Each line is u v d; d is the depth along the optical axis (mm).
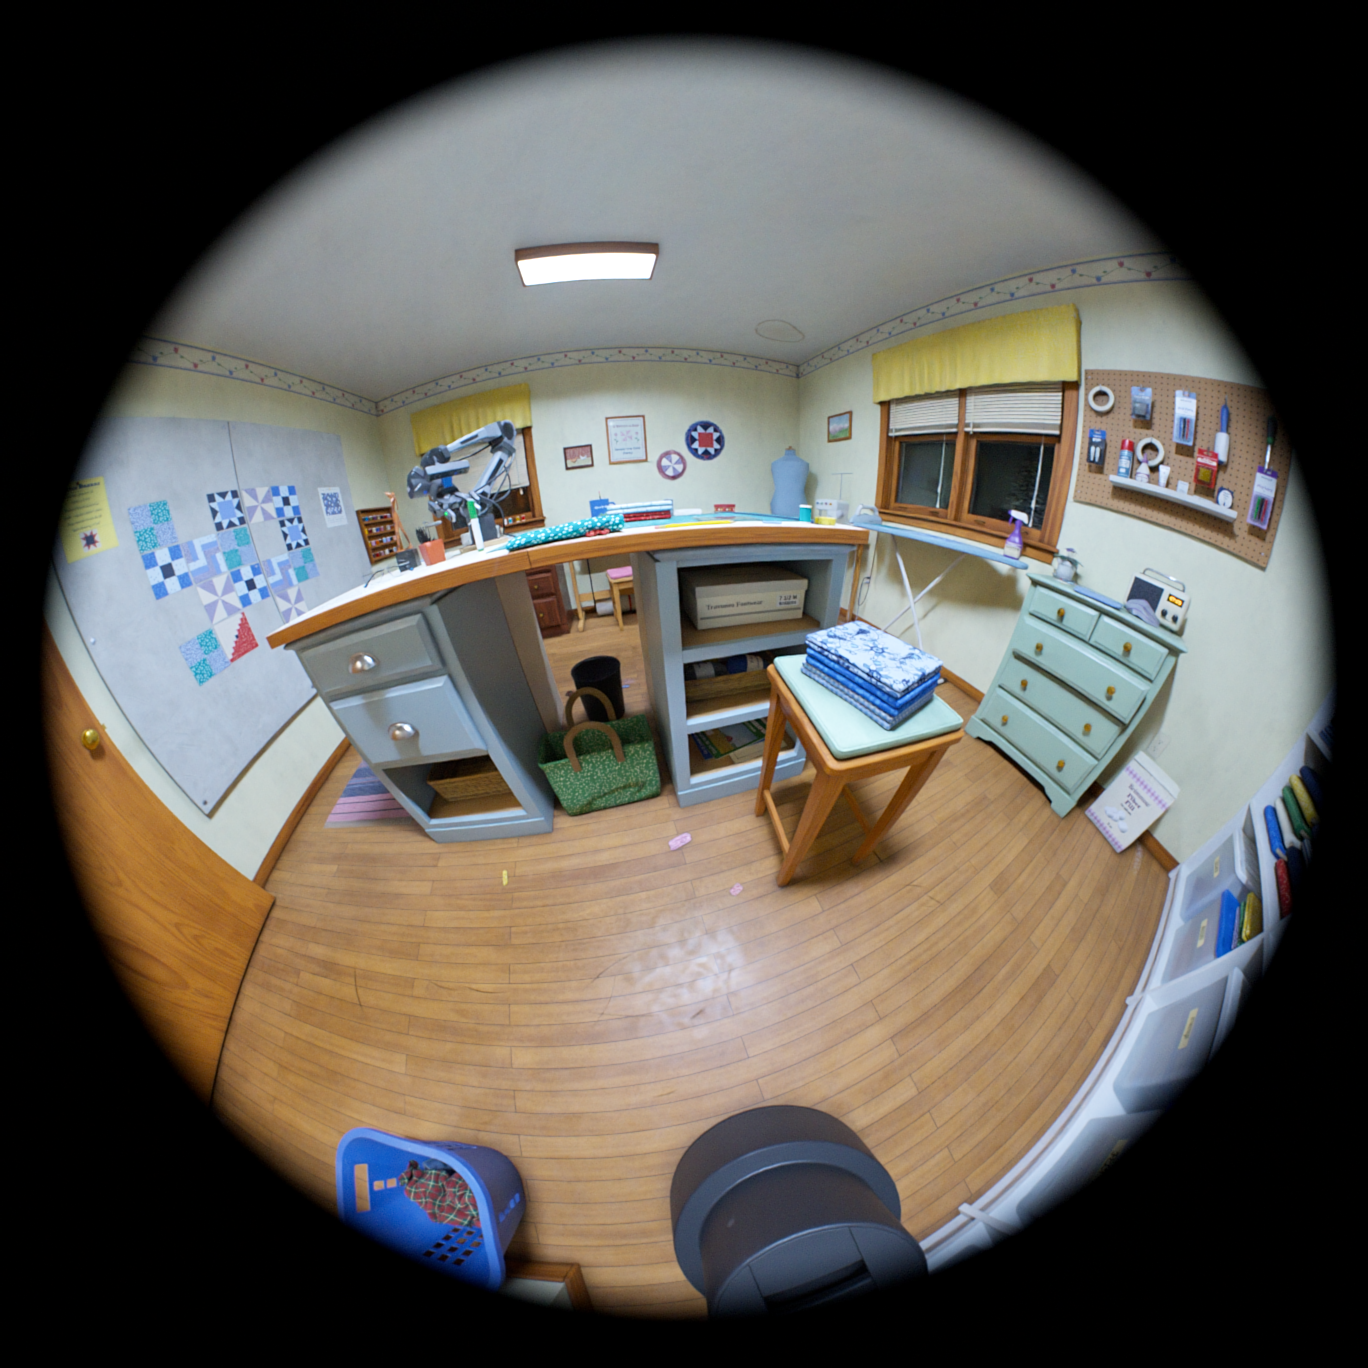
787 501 2415
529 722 985
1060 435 586
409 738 604
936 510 1442
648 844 912
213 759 366
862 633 568
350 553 1313
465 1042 342
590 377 1757
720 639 758
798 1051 378
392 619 478
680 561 601
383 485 1597
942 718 458
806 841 592
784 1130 186
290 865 569
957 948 484
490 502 750
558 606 2299
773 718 725
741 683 924
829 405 1887
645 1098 304
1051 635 707
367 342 632
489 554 524
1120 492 405
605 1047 404
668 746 1012
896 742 434
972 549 1017
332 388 773
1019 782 885
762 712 889
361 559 1430
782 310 1186
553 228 435
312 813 817
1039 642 762
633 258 686
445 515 581
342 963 383
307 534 920
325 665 442
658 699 1055
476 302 762
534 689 1112
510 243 450
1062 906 428
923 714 471
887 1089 246
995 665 1253
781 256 688
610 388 1850
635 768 955
